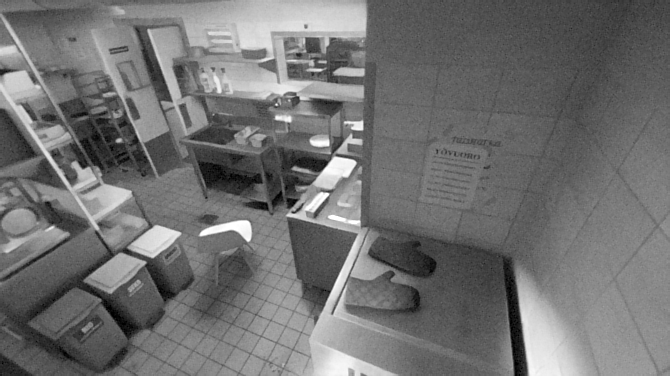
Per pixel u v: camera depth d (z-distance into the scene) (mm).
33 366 2263
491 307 1072
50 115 4309
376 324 1039
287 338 2358
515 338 1077
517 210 1178
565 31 829
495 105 1000
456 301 1098
